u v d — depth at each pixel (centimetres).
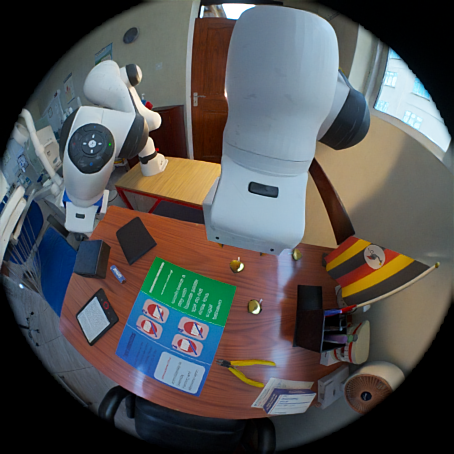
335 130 10.0
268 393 13.4
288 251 38.2
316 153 69.5
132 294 25.8
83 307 18.2
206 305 27.3
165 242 36.0
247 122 7.4
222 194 8.6
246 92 5.6
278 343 22.5
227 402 11.8
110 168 13.0
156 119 49.9
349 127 8.6
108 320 19.2
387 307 14.3
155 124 51.4
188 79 87.6
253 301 28.2
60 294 28.0
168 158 88.1
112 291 24.7
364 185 32.8
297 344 20.9
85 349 10.8
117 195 110.5
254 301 28.2
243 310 27.5
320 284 32.1
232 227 8.0
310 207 73.7
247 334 24.0
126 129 15.7
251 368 18.5
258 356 20.6
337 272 24.2
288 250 38.4
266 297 29.8
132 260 29.8
